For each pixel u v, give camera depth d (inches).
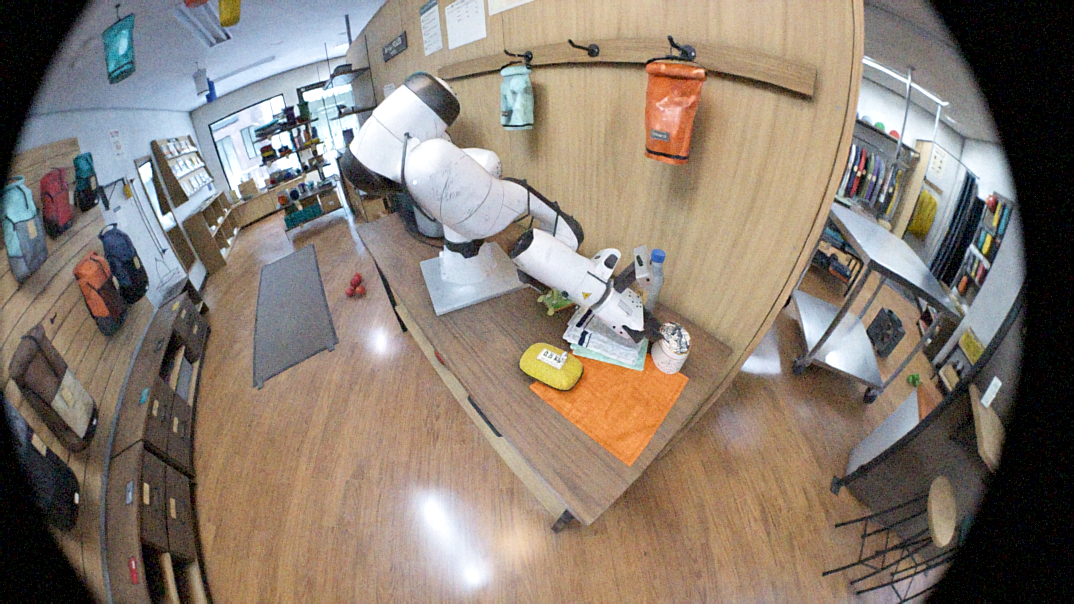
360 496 39.69
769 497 31.63
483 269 34.74
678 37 15.62
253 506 34.18
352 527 35.17
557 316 30.52
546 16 23.42
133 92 28.71
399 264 40.35
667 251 27.74
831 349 44.30
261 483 38.31
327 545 31.91
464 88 41.67
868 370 36.63
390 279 37.61
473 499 40.27
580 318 28.43
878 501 16.58
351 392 56.74
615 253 21.08
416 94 13.27
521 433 20.95
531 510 38.49
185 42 29.90
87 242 22.89
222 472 37.84
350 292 81.41
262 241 128.14
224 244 119.79
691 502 35.41
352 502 38.67
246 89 118.01
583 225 36.23
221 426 46.54
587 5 19.39
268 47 74.72
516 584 29.38
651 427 20.13
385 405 54.42
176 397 40.91
